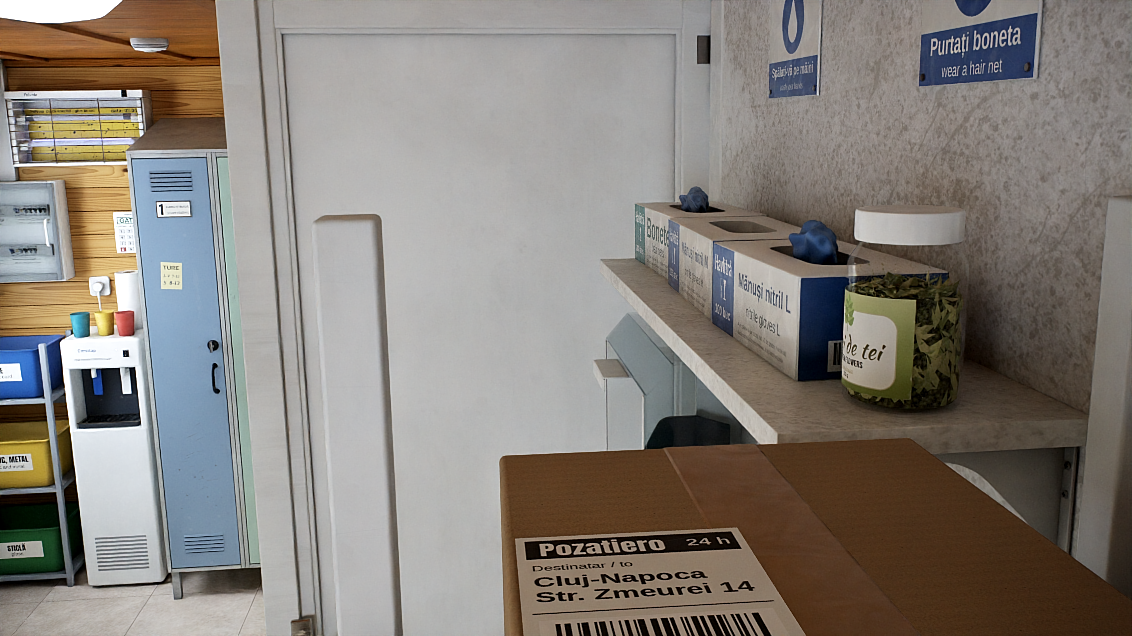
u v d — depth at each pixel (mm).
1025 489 640
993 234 722
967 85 751
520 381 1565
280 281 1455
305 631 1542
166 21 2639
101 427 3947
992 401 647
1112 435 525
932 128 809
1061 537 645
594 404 1596
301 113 1428
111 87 4018
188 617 3825
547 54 1479
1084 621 305
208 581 4125
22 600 3983
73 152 4036
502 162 1496
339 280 461
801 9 1094
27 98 3889
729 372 732
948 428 600
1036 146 664
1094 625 303
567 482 430
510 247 1522
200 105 4066
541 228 1526
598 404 1597
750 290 792
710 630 302
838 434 593
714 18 1470
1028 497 642
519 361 1559
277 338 1458
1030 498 642
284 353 1475
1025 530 373
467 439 1566
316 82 1424
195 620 3801
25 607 3925
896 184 880
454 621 1620
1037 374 672
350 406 472
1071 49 622
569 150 1512
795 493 412
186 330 3762
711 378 744
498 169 1497
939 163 800
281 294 1458
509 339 1549
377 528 485
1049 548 357
